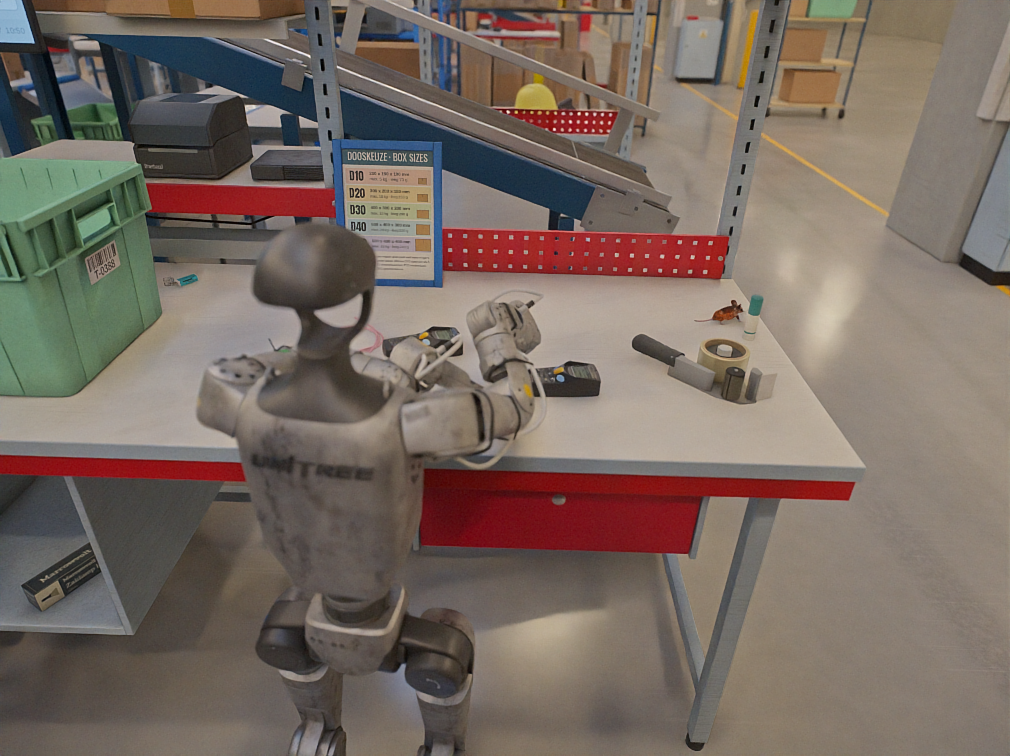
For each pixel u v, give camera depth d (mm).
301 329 771
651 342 1298
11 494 1646
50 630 1349
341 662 953
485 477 1081
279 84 2017
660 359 1282
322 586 874
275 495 791
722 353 1254
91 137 3457
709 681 1435
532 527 1172
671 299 1589
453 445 761
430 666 955
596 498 1135
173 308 1484
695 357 1344
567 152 2454
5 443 1059
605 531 1173
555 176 2140
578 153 2515
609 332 1432
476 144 2094
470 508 1152
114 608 1384
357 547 818
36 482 1717
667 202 2193
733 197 1605
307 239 665
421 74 3120
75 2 1351
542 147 2112
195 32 1318
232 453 1060
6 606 1382
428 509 1156
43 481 1721
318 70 1482
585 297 1588
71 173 1327
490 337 983
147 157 1637
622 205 2174
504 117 2591
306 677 1085
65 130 2872
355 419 734
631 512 1149
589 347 1371
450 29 2518
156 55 1984
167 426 1099
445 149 2104
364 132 2083
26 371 1133
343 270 670
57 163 1318
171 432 1085
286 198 1615
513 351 975
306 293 652
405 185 1548
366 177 1544
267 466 768
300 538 826
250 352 1320
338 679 1160
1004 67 3838
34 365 1125
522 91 3555
